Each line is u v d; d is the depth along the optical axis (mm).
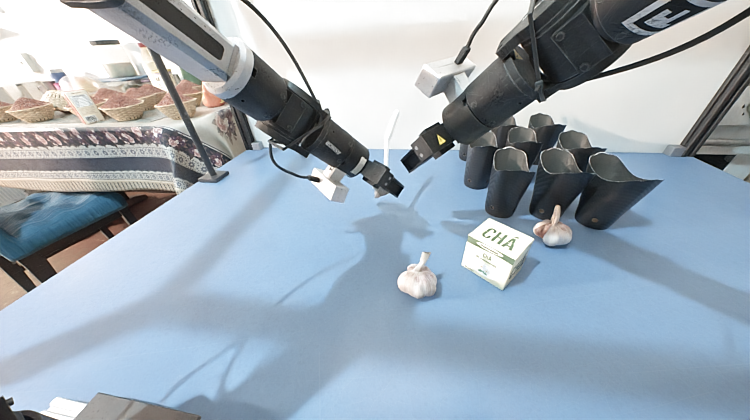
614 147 737
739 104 759
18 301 400
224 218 565
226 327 344
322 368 295
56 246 1040
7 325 365
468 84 286
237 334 335
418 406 260
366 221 527
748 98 751
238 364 303
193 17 184
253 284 404
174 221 565
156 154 923
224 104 1189
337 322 342
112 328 352
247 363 304
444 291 374
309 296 379
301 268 427
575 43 185
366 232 497
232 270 432
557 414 248
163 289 405
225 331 340
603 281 373
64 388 291
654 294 351
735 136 816
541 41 198
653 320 320
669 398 253
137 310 375
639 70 622
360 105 789
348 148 355
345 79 751
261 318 353
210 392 280
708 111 638
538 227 443
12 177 1154
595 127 714
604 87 655
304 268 427
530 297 358
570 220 494
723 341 295
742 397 250
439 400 263
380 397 268
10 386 296
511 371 282
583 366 282
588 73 199
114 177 1041
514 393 264
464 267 410
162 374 298
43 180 1132
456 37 646
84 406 257
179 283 414
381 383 279
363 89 759
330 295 379
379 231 498
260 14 257
